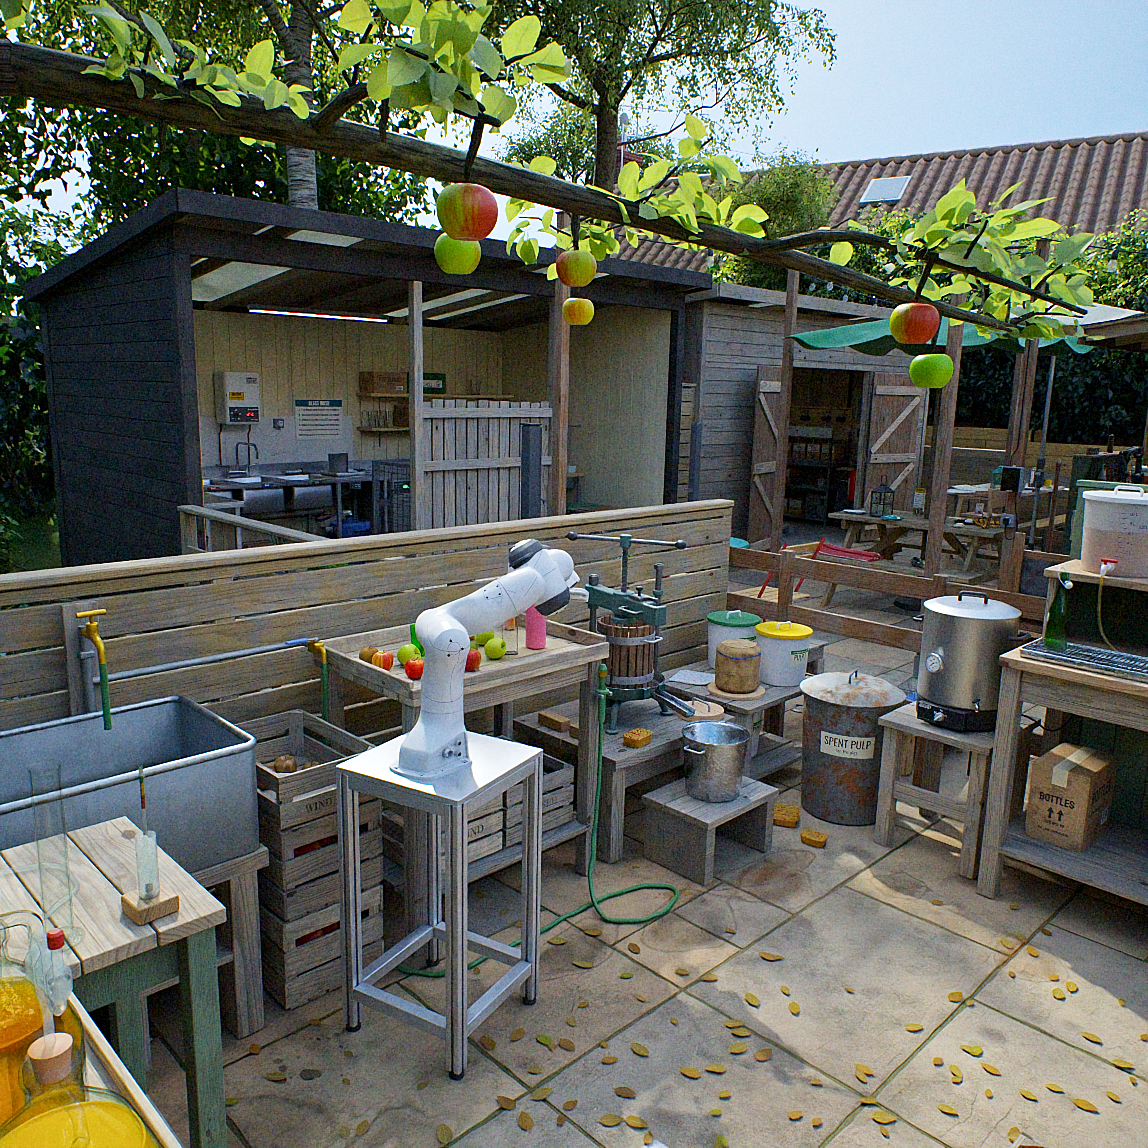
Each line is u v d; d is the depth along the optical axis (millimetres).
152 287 5614
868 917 3199
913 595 4148
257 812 2475
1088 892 3393
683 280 8015
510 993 2579
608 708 3953
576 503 9265
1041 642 3304
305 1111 2288
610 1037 2582
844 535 11822
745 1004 2728
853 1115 2323
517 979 2604
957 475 11908
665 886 3342
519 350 9974
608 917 3126
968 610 3436
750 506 9241
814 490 13172
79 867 1750
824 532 12038
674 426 8600
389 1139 2211
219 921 1624
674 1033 2598
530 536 3792
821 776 3874
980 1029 2645
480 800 2333
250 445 8011
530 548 2541
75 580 2611
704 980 2836
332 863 2672
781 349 9574
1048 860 3198
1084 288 1185
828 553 7700
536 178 1434
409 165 1378
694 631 4657
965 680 3451
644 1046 2534
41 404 9100
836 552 7699
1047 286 13698
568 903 3241
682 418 8725
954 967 2927
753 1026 2634
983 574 7038
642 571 4311
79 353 6661
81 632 2576
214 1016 1660
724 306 8831
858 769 3803
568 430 9509
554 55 967
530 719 3801
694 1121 2288
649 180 1450
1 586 2486
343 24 1196
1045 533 10763
